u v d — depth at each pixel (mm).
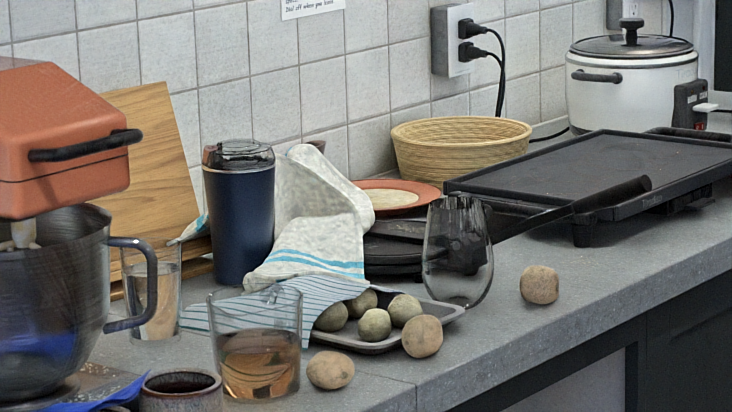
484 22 3115
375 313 2083
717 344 2579
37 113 1705
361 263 2318
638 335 2377
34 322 1729
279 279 2256
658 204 2540
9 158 1656
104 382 1854
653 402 2433
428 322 2028
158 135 2427
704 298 2514
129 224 2370
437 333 2031
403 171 2861
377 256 2324
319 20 2766
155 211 2404
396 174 2943
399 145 2844
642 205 2501
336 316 2120
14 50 2299
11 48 2295
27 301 1720
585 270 2367
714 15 3762
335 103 2822
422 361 2030
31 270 1713
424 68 2995
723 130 3204
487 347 2071
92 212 1869
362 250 2331
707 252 2459
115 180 1757
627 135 2926
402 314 2125
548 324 2156
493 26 3138
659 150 2818
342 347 2070
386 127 2934
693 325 2498
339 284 2186
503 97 2971
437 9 2975
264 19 2667
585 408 2468
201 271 2398
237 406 1906
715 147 2827
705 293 2514
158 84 2440
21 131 1667
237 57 2631
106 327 1816
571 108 3104
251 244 2318
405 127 2936
